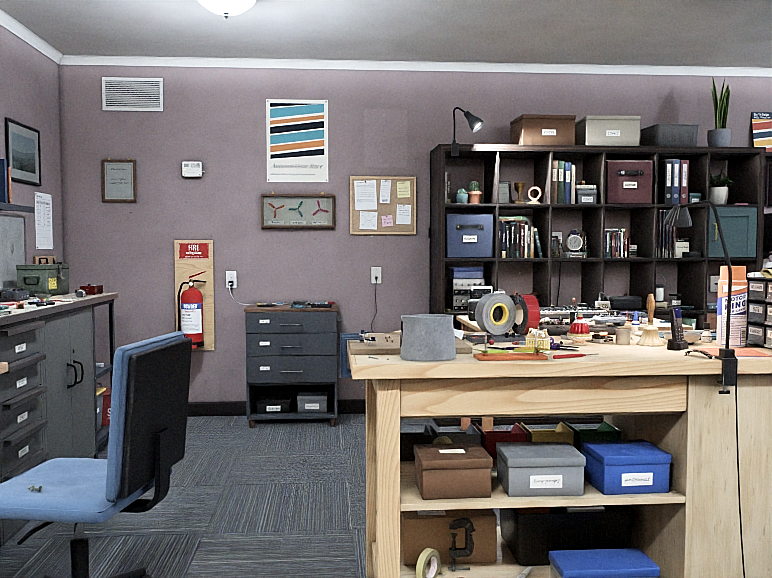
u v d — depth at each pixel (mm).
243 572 2606
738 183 5040
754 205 4810
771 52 4749
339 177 5021
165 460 2171
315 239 5033
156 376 2095
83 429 3779
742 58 4898
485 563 2309
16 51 4186
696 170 4918
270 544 2852
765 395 2024
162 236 4956
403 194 5047
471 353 2084
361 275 5071
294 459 4002
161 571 2615
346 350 2186
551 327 2599
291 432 4590
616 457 2027
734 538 2041
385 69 4997
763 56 4848
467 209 5100
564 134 4733
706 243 4800
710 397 2012
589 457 2134
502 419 4763
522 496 2022
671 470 2106
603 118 4747
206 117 4932
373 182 5030
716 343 2260
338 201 5030
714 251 4808
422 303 5114
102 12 3931
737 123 5208
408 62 4969
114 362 1942
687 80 5164
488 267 4926
